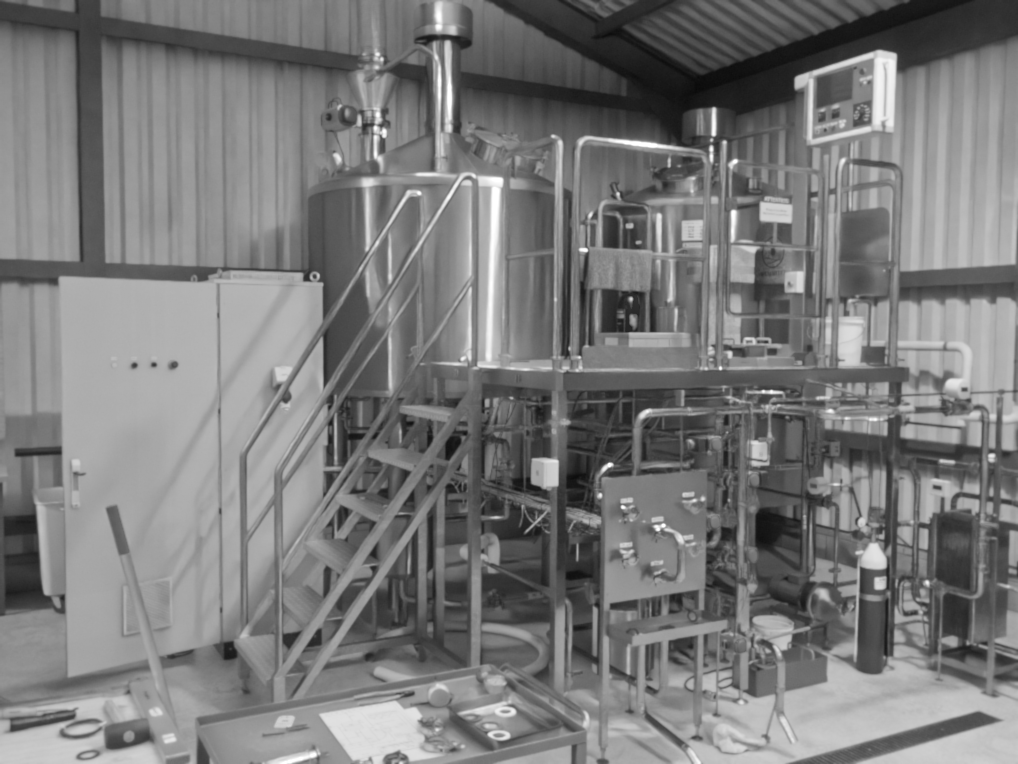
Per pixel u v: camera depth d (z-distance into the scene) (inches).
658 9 322.17
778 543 326.40
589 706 185.42
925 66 279.04
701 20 321.74
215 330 204.68
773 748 167.37
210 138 285.09
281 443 213.06
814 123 217.98
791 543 321.10
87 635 189.74
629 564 158.29
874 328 296.79
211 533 206.23
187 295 200.17
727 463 259.23
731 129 283.68
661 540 163.83
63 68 265.59
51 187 267.02
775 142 330.05
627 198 274.13
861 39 291.45
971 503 267.04
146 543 196.80
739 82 338.59
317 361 215.97
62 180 267.22
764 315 183.97
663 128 363.45
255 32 291.22
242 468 188.03
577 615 245.02
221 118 286.29
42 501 258.92
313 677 170.01
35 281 265.06
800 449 266.17
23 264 259.49
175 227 283.21
